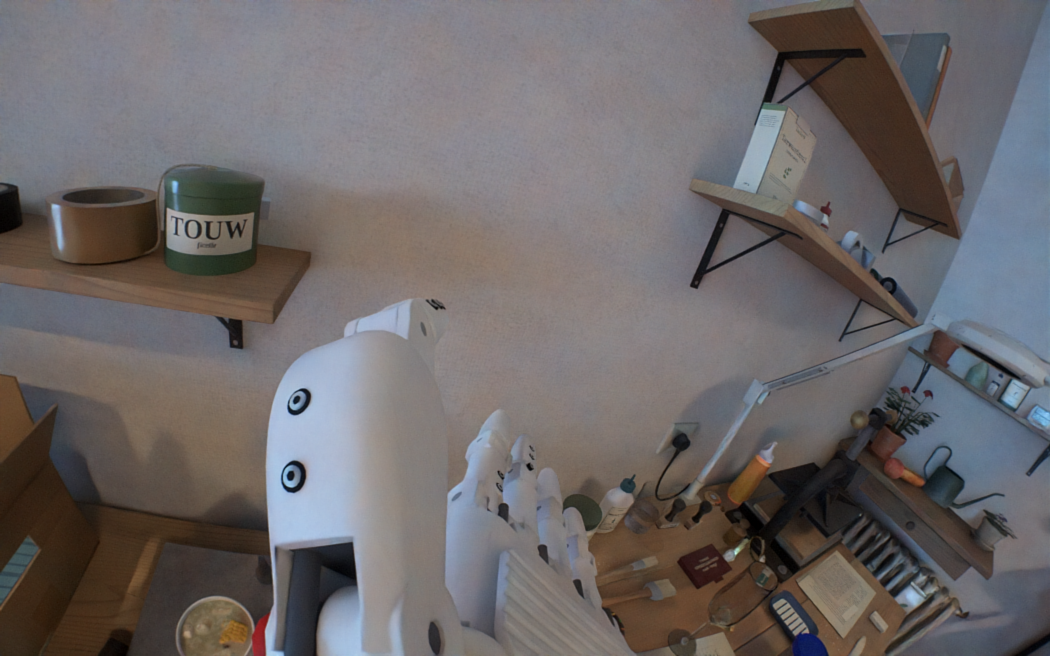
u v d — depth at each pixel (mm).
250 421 436
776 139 369
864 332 922
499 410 180
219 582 367
